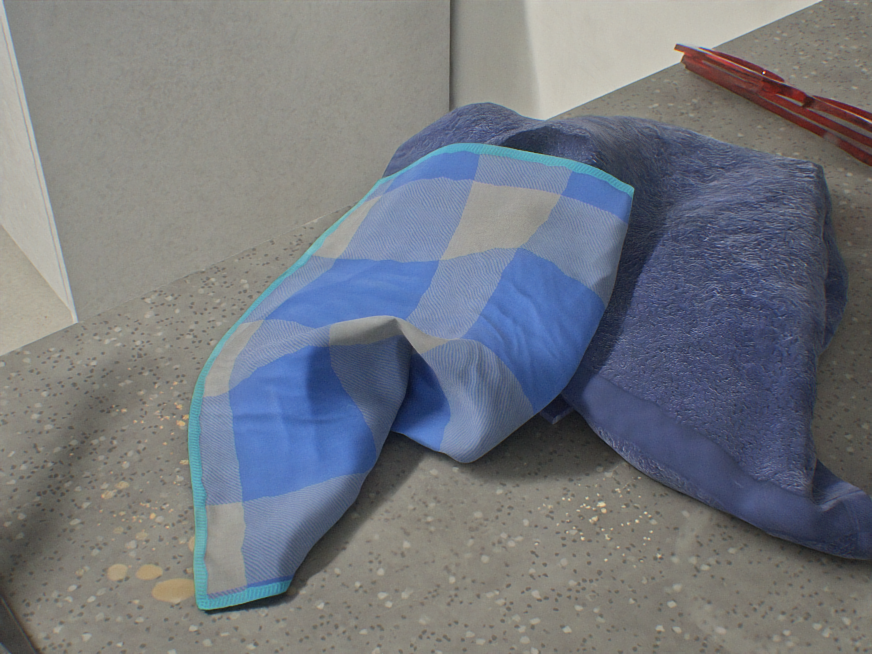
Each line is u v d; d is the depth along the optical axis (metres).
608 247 0.604
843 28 0.820
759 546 0.539
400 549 0.538
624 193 0.621
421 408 0.583
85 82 1.569
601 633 0.510
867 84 0.776
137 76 1.607
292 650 0.504
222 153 1.747
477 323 0.570
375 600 0.520
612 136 0.659
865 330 0.629
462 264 0.610
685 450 0.547
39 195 1.657
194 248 1.809
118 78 1.593
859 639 0.508
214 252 1.834
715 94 0.769
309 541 0.532
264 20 1.671
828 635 0.509
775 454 0.546
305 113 1.793
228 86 1.694
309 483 0.554
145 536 0.543
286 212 1.872
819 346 0.578
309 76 1.762
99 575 0.529
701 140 0.690
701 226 0.624
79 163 1.626
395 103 1.880
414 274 0.629
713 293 0.591
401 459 0.572
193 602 0.520
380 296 0.621
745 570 0.530
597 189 0.621
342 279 0.639
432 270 0.624
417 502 0.555
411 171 0.674
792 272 0.598
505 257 0.592
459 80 1.930
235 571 0.522
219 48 1.654
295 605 0.519
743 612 0.516
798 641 0.507
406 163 0.713
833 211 0.692
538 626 0.512
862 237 0.677
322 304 0.618
